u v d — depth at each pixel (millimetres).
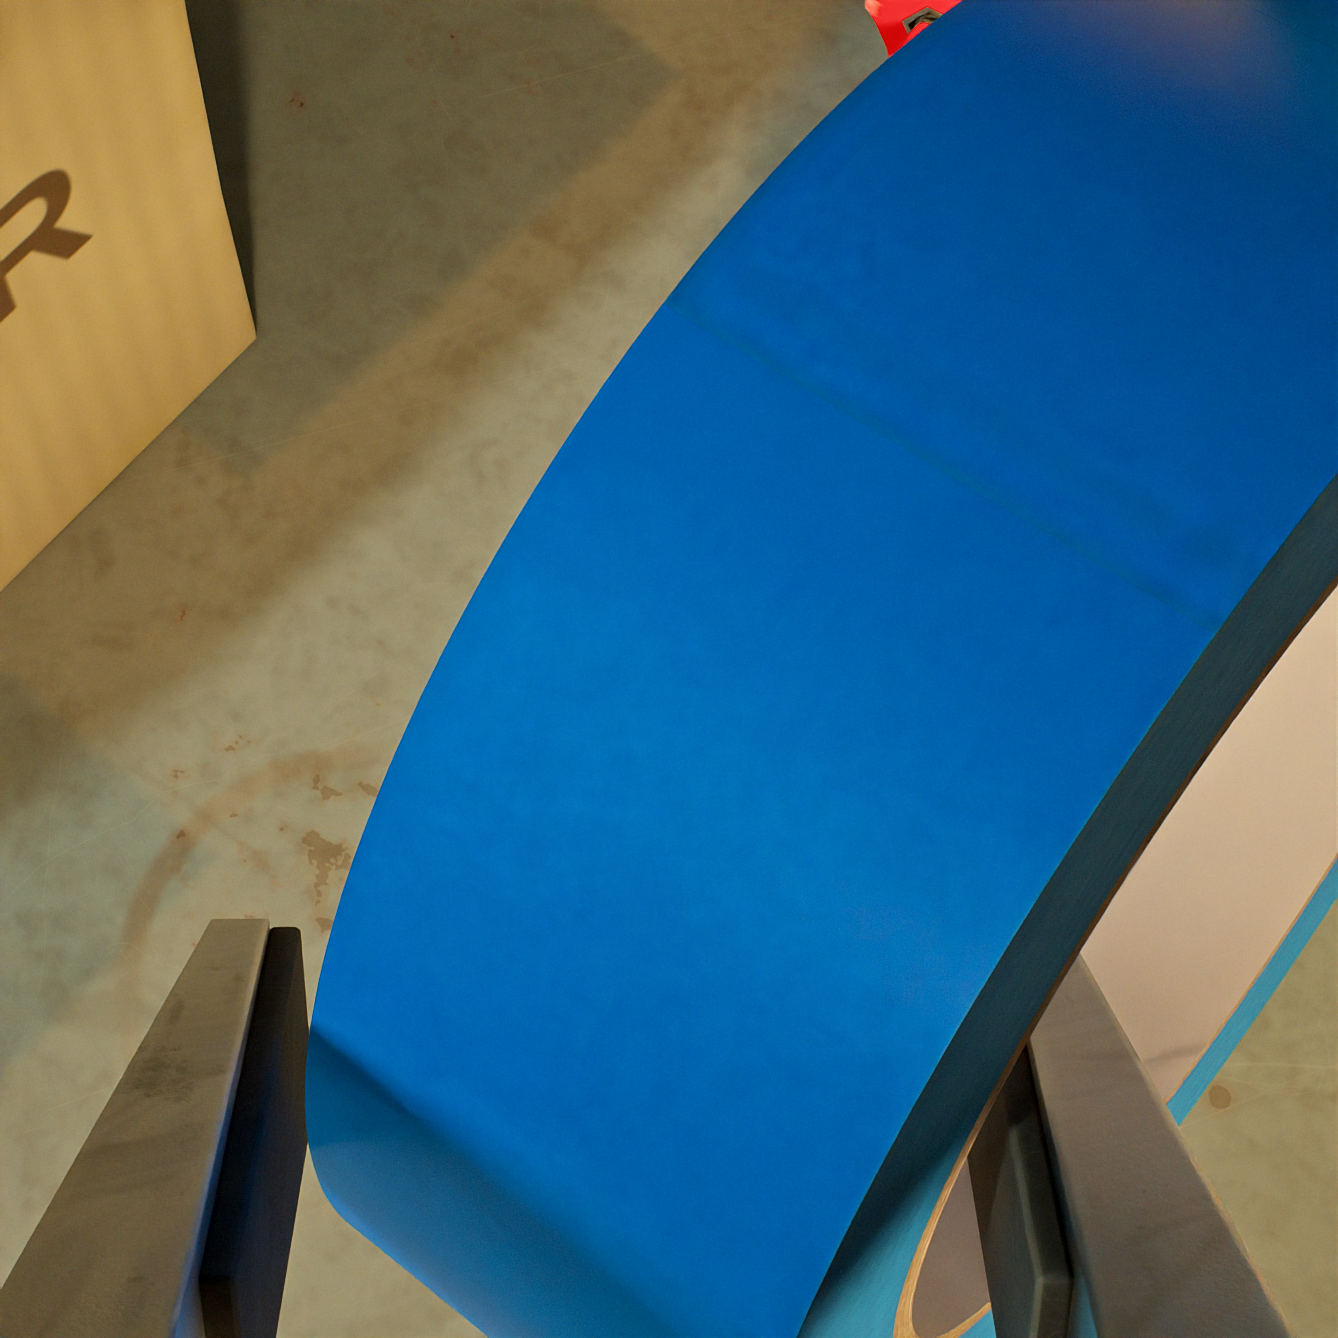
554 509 143
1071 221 143
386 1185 164
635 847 141
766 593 138
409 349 456
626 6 485
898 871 134
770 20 485
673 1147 143
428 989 150
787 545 138
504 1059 149
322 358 454
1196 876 222
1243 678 143
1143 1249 139
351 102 474
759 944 138
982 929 132
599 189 470
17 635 432
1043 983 145
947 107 148
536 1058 147
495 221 466
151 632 433
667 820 140
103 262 394
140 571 437
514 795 144
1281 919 219
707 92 479
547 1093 148
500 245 464
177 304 422
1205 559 132
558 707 142
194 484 444
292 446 447
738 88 479
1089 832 133
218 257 424
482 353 456
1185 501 134
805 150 147
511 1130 151
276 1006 160
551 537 143
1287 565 136
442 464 447
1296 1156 409
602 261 464
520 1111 150
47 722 426
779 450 140
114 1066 405
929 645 135
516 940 146
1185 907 221
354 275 461
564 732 142
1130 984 220
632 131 475
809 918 136
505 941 146
